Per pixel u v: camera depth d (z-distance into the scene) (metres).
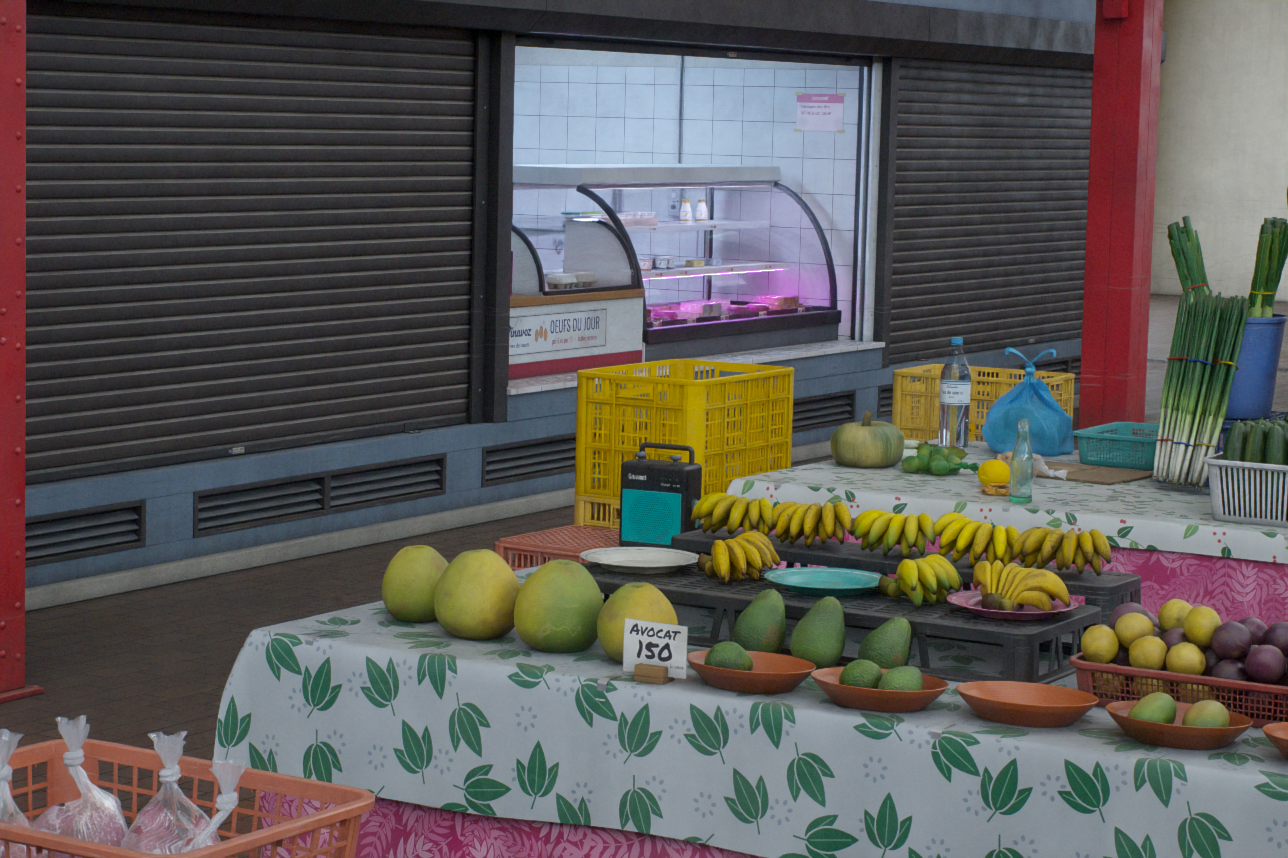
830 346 15.703
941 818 4.461
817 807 4.574
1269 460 6.782
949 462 7.610
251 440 11.474
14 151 8.598
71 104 10.419
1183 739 4.353
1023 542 5.243
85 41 10.453
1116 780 4.311
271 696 5.140
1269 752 4.364
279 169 11.483
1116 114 16.544
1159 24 16.627
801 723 4.587
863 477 7.487
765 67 16.354
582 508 8.270
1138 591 5.235
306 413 11.762
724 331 14.959
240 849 2.448
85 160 10.508
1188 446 7.330
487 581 5.086
